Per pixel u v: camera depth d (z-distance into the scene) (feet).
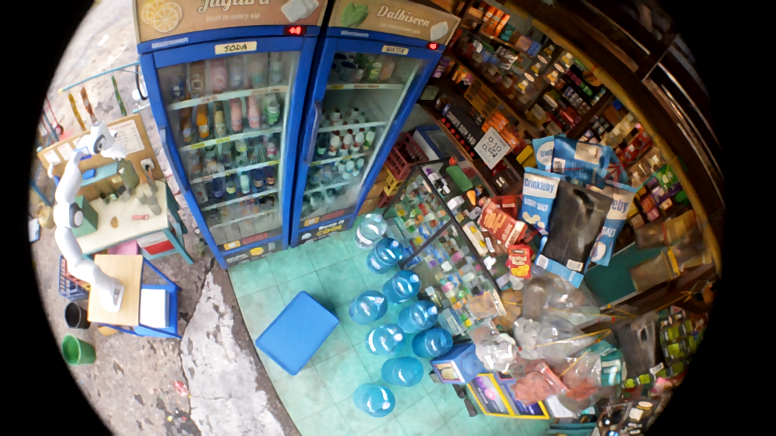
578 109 9.949
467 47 4.890
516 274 2.870
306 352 5.471
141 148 3.911
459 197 6.112
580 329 3.615
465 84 5.530
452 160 7.102
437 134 9.593
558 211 2.242
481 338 3.711
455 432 5.955
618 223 1.912
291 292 7.159
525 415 4.917
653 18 2.330
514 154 4.986
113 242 3.641
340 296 7.616
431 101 6.599
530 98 4.236
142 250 5.264
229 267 6.787
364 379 6.368
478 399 6.541
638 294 9.026
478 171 5.471
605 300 11.135
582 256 2.047
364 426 5.514
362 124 4.995
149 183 4.671
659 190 2.374
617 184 1.869
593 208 1.908
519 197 9.348
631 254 9.543
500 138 4.744
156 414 3.549
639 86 2.032
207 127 3.260
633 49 3.131
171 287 5.399
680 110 2.628
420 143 9.108
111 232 3.685
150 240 4.867
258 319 6.361
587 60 1.718
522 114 4.457
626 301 9.710
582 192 1.993
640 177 2.345
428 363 7.194
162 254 5.499
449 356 6.218
